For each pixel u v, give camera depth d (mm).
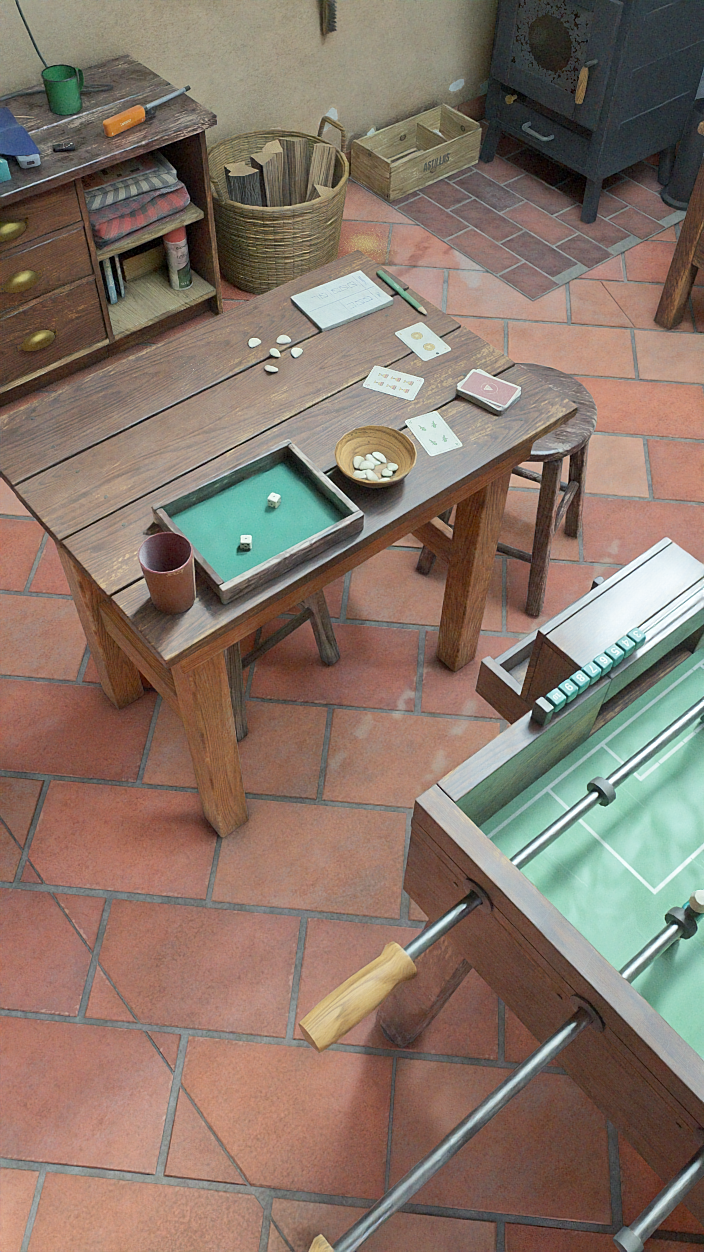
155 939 1846
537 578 2215
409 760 2076
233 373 1679
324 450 1571
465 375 1683
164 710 2138
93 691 2163
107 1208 1590
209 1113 1674
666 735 1141
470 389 1639
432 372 1686
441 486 1529
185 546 1341
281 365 1692
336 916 1881
